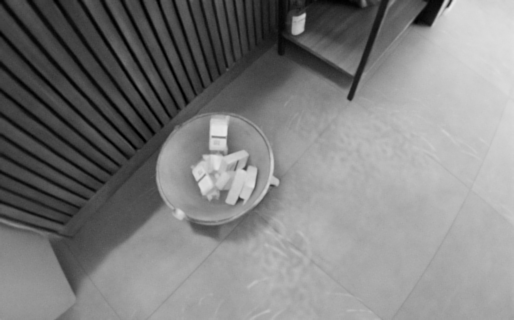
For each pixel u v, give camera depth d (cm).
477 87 123.8
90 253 102.0
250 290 94.9
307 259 98.2
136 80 84.6
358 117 119.7
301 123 119.9
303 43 117.2
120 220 107.1
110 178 103.5
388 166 110.2
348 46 115.7
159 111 103.1
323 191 107.8
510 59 131.2
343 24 121.3
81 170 89.2
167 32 81.8
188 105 116.2
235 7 98.3
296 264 97.7
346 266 96.2
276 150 115.6
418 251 96.1
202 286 96.1
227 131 106.3
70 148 78.9
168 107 105.9
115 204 109.8
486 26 142.2
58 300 83.3
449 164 108.8
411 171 108.7
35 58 53.9
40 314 77.8
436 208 101.9
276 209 106.1
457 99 121.4
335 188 108.0
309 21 122.8
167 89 101.9
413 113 119.3
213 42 101.6
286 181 110.2
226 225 104.7
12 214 72.2
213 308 92.9
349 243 99.4
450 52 133.4
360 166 110.9
